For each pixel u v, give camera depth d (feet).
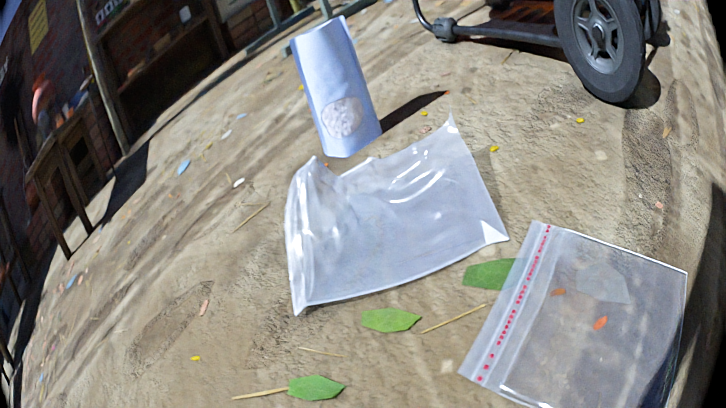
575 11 1.536
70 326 2.437
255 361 1.423
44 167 3.490
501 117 1.941
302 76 2.214
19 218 6.367
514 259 1.262
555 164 1.498
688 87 1.262
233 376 1.407
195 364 1.536
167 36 7.833
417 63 2.977
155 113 8.933
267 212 2.240
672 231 0.884
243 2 9.004
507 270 1.243
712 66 1.092
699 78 1.202
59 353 2.176
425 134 2.135
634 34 1.167
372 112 2.276
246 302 1.721
